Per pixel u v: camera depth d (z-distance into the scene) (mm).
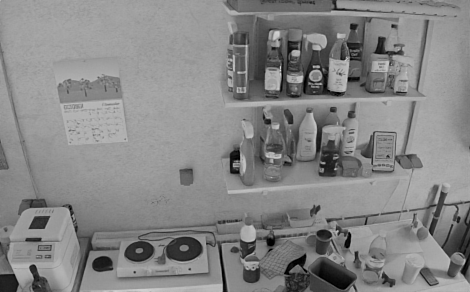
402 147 1984
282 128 1852
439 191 2170
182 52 1628
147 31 1568
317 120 1851
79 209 1946
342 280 1636
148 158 1849
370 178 1687
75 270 1745
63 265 1589
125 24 1543
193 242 1898
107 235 1980
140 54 1611
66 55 1571
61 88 1633
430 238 1966
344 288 1639
